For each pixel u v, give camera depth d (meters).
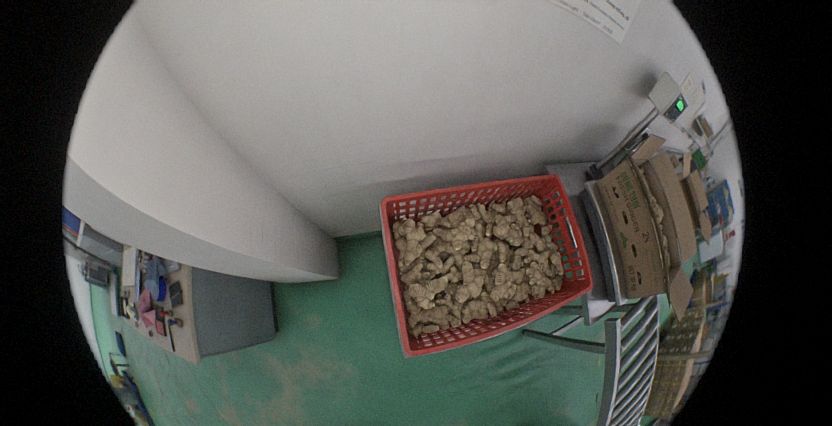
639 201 0.389
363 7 0.208
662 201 0.386
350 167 0.611
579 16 0.176
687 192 0.318
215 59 0.190
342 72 0.317
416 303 0.581
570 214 0.535
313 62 0.281
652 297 0.431
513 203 0.654
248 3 0.134
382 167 0.644
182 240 0.263
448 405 0.931
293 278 0.968
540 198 0.689
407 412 0.917
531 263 0.568
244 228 0.434
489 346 1.079
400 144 0.553
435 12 0.229
